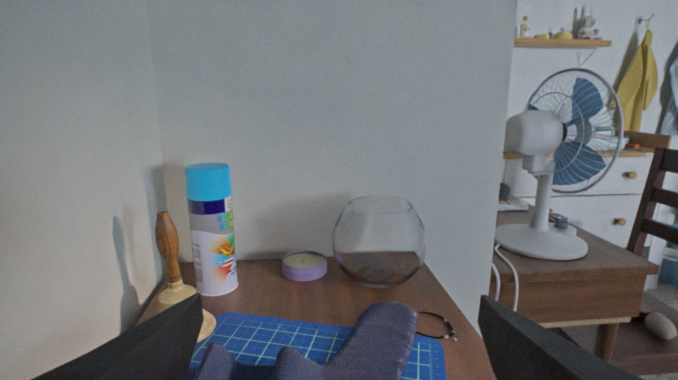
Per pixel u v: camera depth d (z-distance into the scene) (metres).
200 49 0.627
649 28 2.216
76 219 0.402
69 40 0.395
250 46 0.633
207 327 0.480
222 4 0.614
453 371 0.420
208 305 0.553
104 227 0.460
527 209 1.244
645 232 1.307
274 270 0.664
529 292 0.836
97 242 0.443
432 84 0.677
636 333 1.080
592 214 1.819
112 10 0.490
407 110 0.684
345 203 0.713
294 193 0.699
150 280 0.597
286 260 0.664
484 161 0.721
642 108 2.208
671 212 2.522
